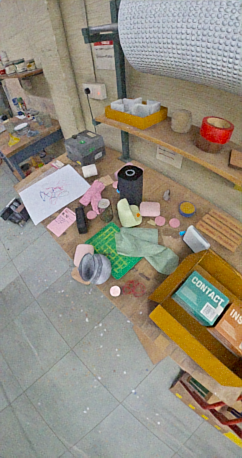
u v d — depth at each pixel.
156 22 0.241
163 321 0.514
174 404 0.935
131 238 0.738
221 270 0.585
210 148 0.502
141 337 1.208
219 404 0.513
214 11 0.173
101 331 1.252
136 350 1.165
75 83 0.943
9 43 1.041
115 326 1.269
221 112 0.535
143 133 0.597
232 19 0.167
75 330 1.260
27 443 0.773
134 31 0.281
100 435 0.836
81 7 0.504
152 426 0.861
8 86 1.725
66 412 0.924
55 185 0.993
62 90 0.971
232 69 0.238
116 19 0.450
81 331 1.255
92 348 1.184
